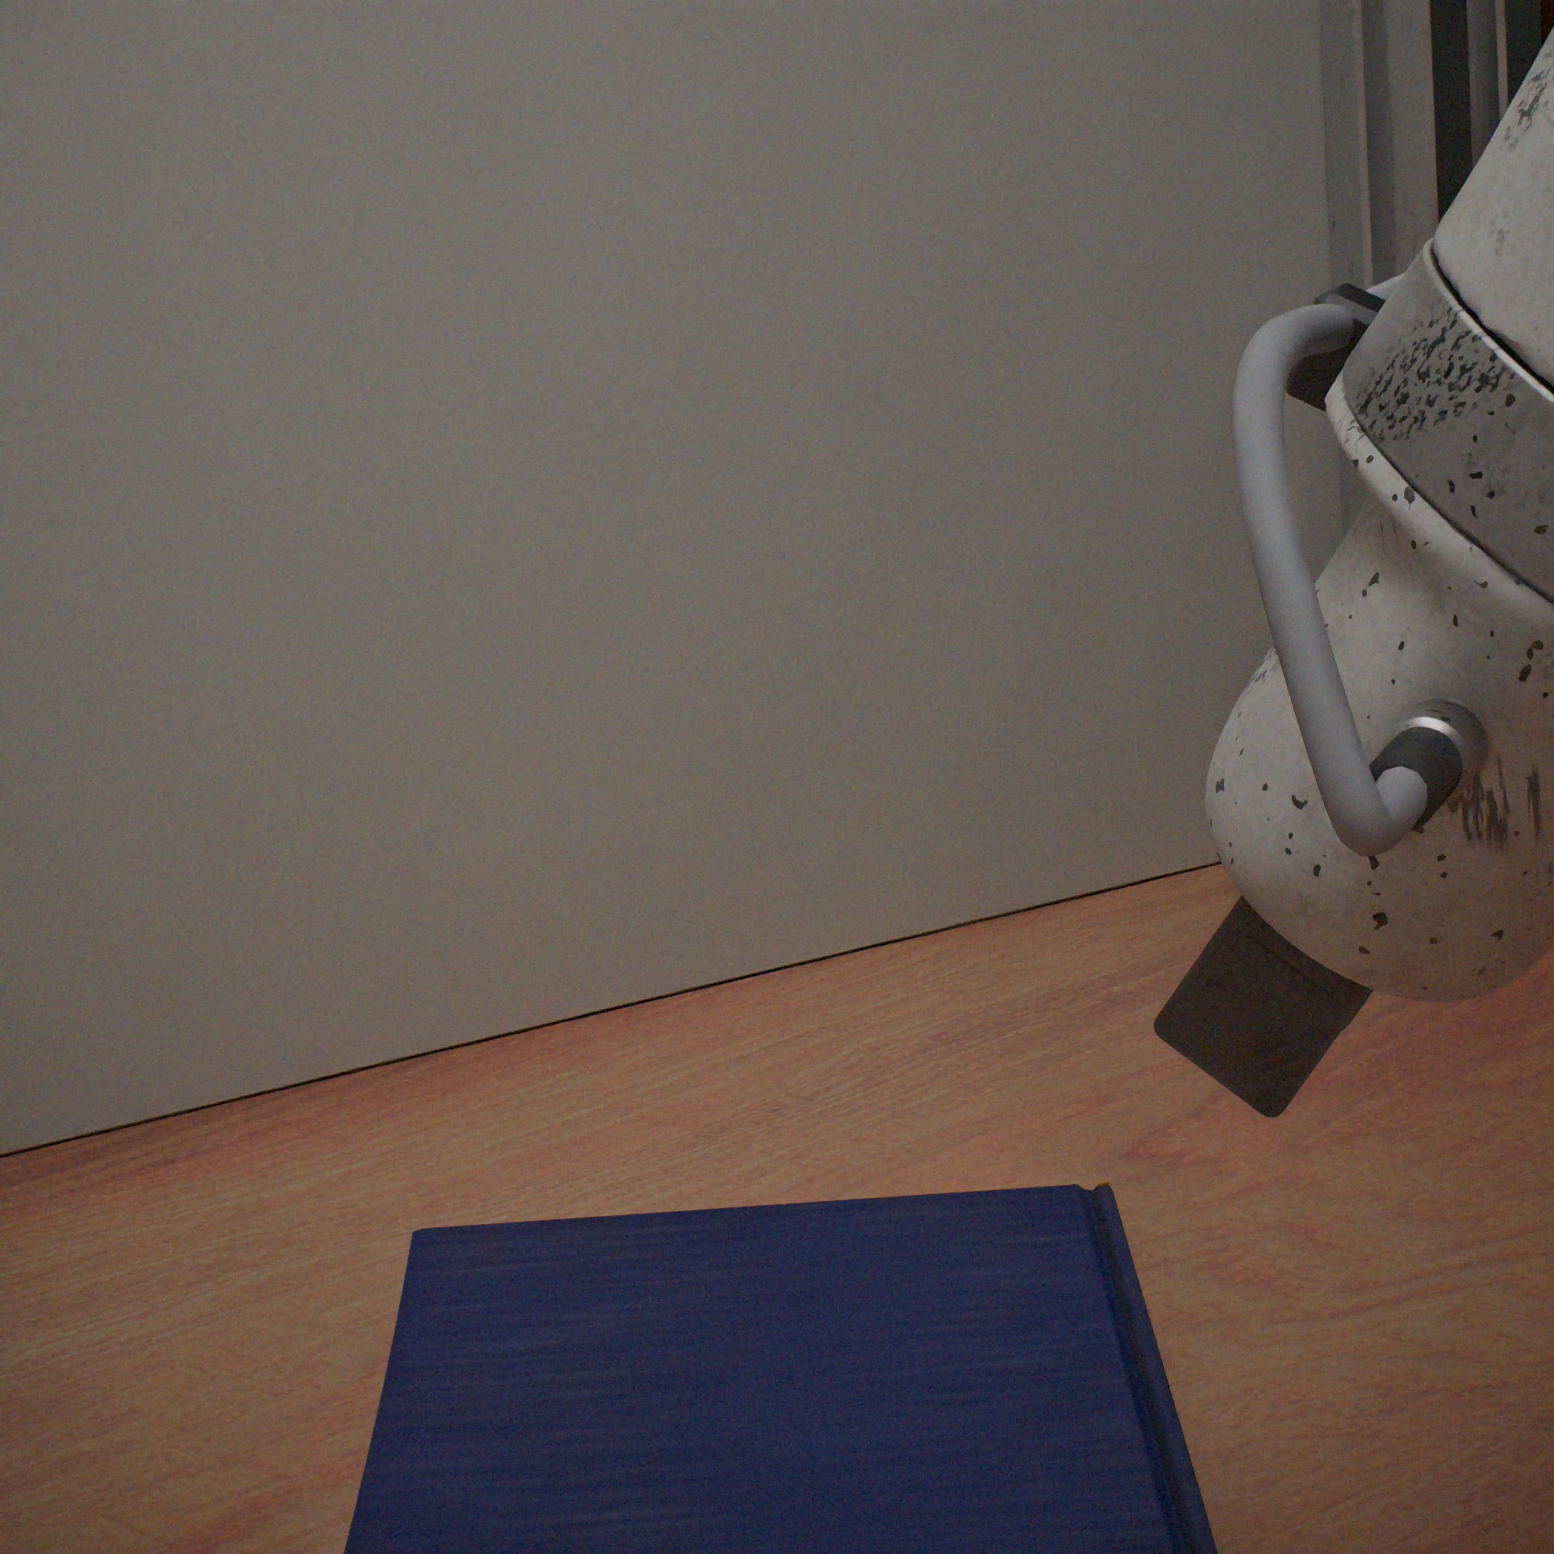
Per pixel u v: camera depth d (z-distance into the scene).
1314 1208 0.803
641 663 0.968
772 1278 0.750
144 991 0.904
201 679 0.905
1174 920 1.021
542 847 0.958
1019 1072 0.904
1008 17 1.011
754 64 0.972
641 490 0.964
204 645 0.905
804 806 0.998
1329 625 0.526
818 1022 0.952
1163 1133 0.855
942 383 1.010
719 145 0.968
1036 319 1.024
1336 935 0.520
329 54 0.909
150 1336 0.773
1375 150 1.061
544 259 0.944
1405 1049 0.902
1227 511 1.064
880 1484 0.653
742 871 0.989
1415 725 0.499
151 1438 0.722
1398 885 0.515
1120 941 1.005
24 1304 0.795
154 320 0.892
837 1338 0.718
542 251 0.944
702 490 0.974
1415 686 0.511
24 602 0.880
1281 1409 0.703
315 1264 0.807
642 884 0.974
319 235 0.912
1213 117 1.050
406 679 0.934
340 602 0.923
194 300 0.896
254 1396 0.739
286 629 0.916
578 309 0.951
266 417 0.908
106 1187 0.864
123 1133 0.900
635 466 0.963
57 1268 0.815
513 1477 0.665
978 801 1.027
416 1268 0.767
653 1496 0.654
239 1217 0.839
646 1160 0.859
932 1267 0.750
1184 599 1.058
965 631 1.020
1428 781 0.484
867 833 1.009
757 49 0.972
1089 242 1.031
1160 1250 0.785
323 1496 0.692
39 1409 0.739
